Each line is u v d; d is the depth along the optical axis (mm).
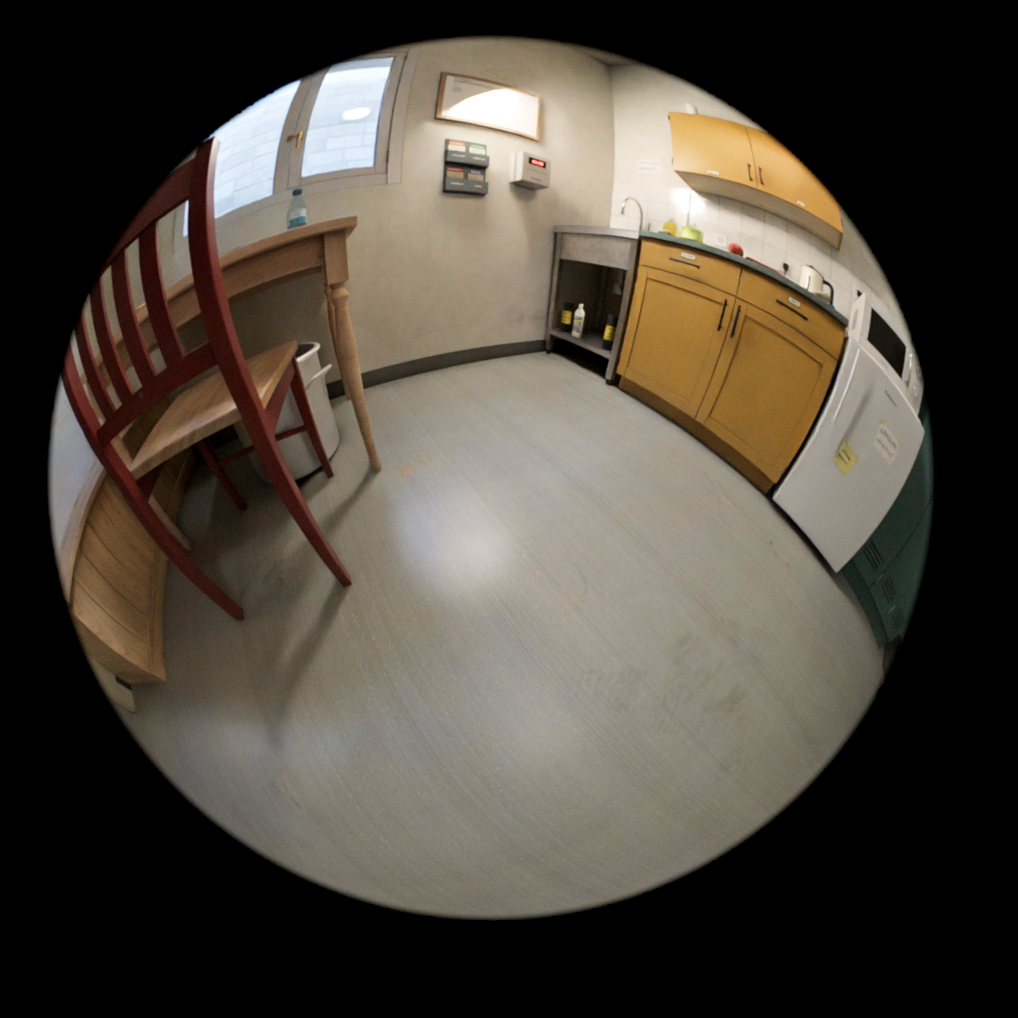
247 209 385
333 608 524
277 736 266
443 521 729
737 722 273
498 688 434
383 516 730
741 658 401
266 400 327
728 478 910
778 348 564
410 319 1212
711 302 737
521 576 621
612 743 329
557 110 485
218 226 342
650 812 169
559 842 155
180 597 410
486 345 1549
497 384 1349
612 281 1575
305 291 835
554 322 1610
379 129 397
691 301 814
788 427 638
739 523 731
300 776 210
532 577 620
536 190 963
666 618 525
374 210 740
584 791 253
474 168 753
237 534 624
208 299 145
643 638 496
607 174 965
